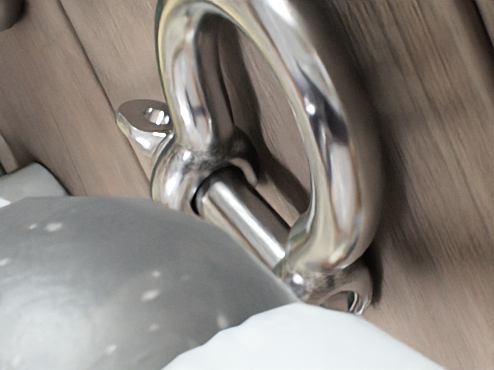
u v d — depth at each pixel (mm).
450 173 149
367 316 199
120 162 294
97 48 261
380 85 153
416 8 136
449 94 139
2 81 375
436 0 132
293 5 152
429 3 133
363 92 152
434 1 132
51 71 310
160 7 177
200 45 181
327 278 173
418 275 173
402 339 191
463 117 139
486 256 152
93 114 294
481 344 166
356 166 152
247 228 189
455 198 151
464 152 143
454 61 135
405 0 138
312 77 150
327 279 174
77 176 347
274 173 204
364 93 152
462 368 176
